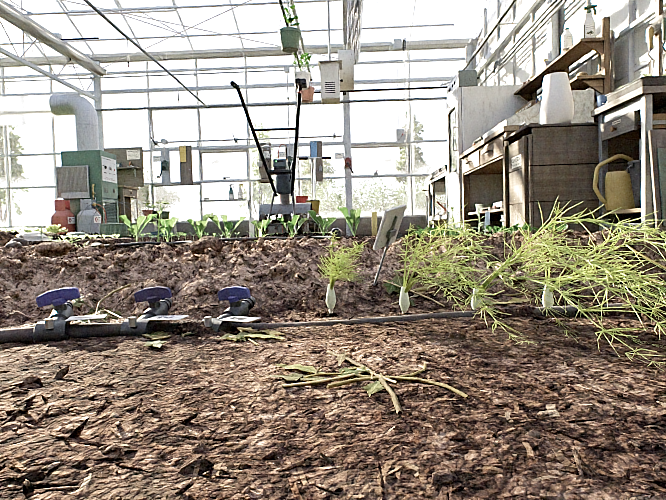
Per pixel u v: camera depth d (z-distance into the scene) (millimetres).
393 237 875
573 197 3271
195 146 8321
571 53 4012
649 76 2633
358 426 334
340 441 318
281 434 330
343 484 263
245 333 643
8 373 486
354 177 8197
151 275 923
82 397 414
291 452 306
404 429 329
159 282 853
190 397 407
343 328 668
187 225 8328
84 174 7148
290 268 899
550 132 3260
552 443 300
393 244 1014
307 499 252
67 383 455
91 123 7290
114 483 270
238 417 361
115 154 8314
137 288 837
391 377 434
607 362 477
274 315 762
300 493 258
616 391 400
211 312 773
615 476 263
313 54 8173
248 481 269
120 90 8280
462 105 5303
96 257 976
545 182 3275
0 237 1944
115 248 1380
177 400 401
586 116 3781
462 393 386
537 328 635
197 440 328
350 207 8194
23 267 930
